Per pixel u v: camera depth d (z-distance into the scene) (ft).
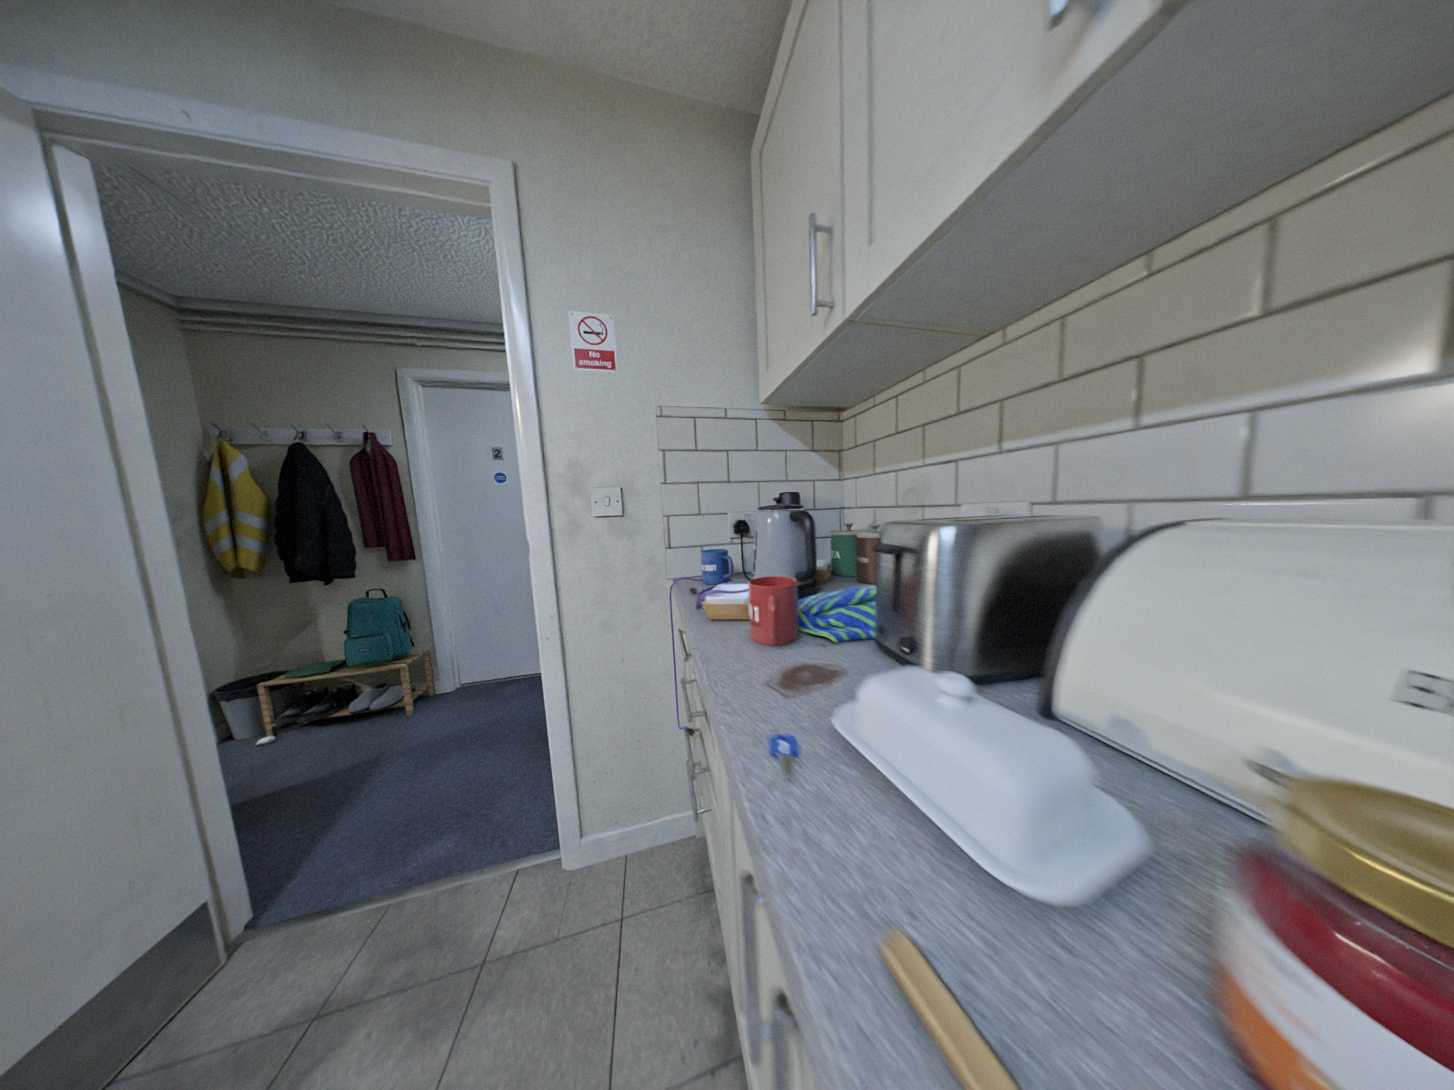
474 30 2.831
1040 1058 0.443
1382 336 1.078
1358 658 0.676
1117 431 1.700
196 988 2.786
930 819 0.782
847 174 1.906
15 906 2.063
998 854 0.664
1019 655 1.325
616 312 3.332
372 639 6.516
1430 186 0.998
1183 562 0.993
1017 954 0.545
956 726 0.791
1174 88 0.930
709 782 2.775
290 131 2.609
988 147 1.157
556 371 3.246
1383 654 0.659
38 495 2.229
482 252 5.187
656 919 3.179
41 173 2.319
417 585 7.280
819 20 2.067
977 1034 0.446
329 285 5.762
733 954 2.131
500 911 3.296
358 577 7.008
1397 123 1.035
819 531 4.089
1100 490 1.775
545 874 3.620
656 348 3.454
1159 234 1.455
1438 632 0.631
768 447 3.833
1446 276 0.988
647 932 3.083
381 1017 2.621
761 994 1.558
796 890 0.649
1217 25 0.807
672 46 2.979
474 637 7.844
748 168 3.526
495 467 7.653
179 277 5.441
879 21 1.633
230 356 6.237
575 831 3.628
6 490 2.121
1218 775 0.783
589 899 3.367
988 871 0.625
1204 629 0.862
